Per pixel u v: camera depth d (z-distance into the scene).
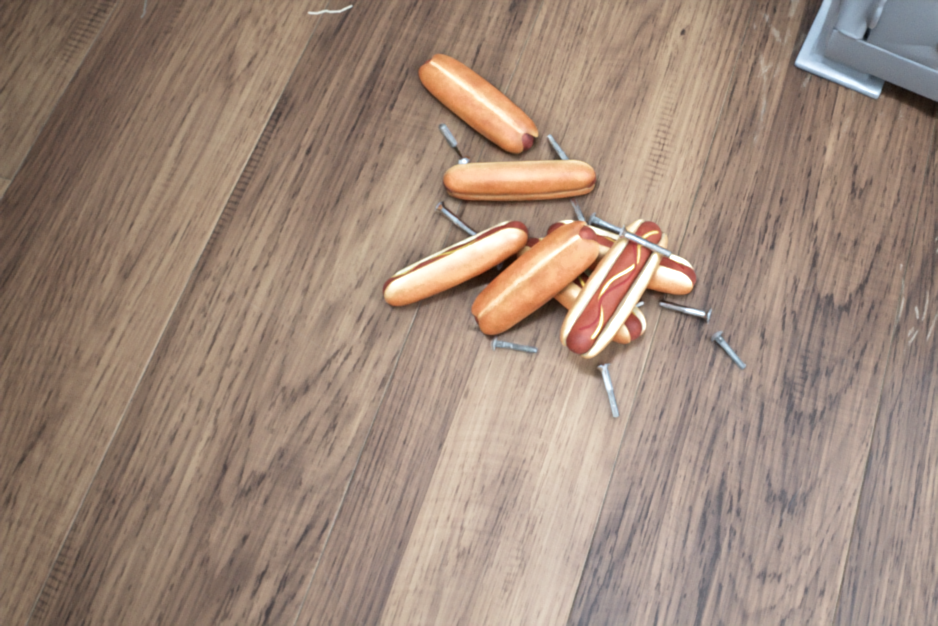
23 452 0.765
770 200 0.888
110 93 0.888
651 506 0.782
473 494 0.777
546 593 0.753
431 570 0.754
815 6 0.971
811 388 0.826
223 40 0.916
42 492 0.755
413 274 0.799
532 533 0.769
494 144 0.892
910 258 0.876
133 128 0.876
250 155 0.882
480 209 0.868
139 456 0.770
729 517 0.783
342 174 0.872
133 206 0.848
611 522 0.776
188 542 0.749
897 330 0.850
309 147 0.880
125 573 0.737
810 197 0.892
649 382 0.820
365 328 0.821
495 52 0.928
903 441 0.814
